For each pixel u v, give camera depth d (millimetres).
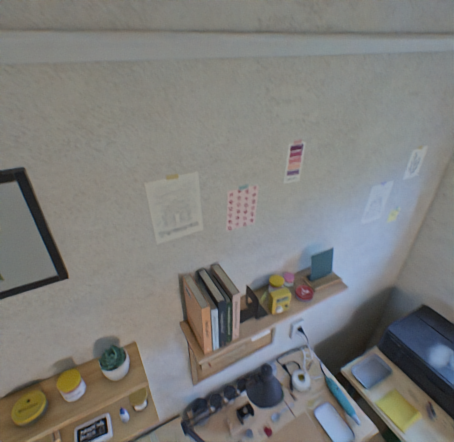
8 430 780
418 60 1038
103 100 613
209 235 947
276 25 720
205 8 625
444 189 1587
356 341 2222
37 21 505
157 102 668
